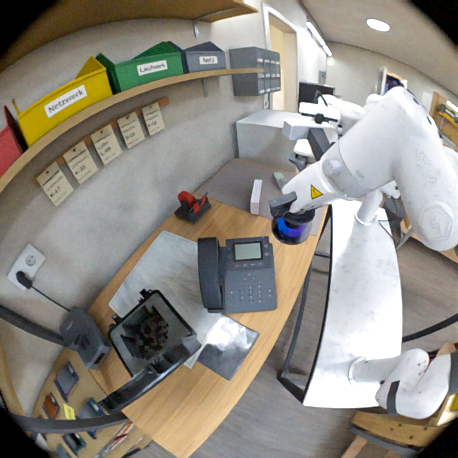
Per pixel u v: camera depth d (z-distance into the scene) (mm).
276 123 836
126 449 272
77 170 355
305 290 1222
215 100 742
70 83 127
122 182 532
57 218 353
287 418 707
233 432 670
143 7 152
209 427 257
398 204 1406
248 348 404
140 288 548
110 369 355
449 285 926
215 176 931
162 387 336
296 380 815
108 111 370
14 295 217
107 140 401
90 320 434
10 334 163
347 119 343
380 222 799
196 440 225
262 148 943
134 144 492
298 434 591
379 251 687
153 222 734
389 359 263
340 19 942
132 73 216
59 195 327
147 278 572
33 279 294
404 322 941
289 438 579
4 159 82
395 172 107
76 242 435
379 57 1917
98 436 162
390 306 510
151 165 614
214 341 427
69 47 125
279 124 822
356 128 127
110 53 248
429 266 1181
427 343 697
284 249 598
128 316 417
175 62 274
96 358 341
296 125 206
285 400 811
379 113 92
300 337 1112
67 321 371
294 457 432
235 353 400
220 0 212
